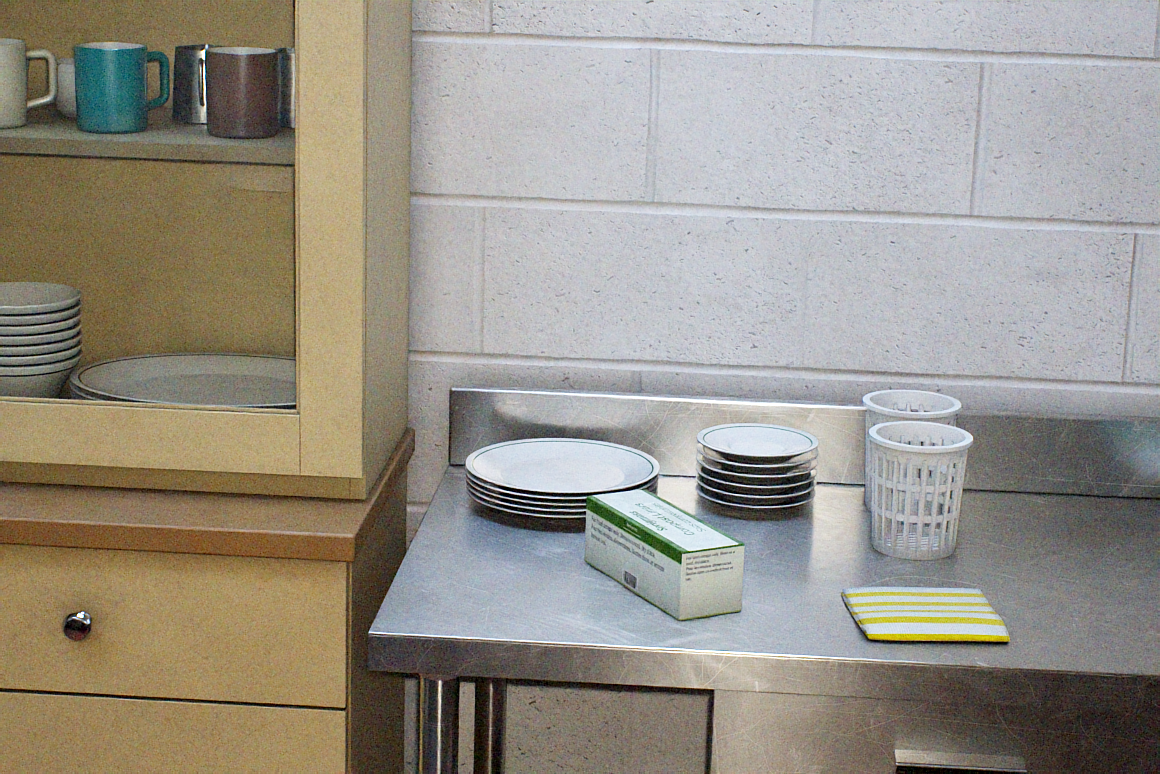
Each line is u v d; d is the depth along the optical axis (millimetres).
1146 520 2710
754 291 2810
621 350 2841
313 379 2514
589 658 2256
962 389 2820
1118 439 2782
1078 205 2754
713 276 2810
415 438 2889
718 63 2746
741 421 2813
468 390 2831
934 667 2231
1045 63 2717
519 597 2379
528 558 2505
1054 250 2770
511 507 2663
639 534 2380
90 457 2556
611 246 2810
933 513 2522
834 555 2546
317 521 2481
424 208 2817
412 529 2919
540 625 2298
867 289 2799
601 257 2815
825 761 2293
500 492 2655
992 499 2777
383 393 2660
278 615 2488
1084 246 2766
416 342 2859
